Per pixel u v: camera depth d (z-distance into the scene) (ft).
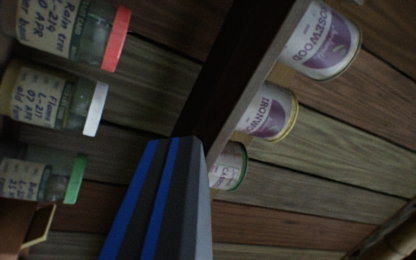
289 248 3.467
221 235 2.881
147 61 1.574
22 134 1.651
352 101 2.174
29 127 1.636
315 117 2.178
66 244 2.357
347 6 1.677
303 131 2.241
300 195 2.797
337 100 2.127
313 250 3.674
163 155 0.211
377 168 2.847
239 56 1.190
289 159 2.410
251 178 2.439
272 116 1.294
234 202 2.630
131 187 0.178
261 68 1.043
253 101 1.228
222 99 1.236
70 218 2.179
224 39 1.397
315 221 3.204
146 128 1.847
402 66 2.083
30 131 1.652
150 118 1.807
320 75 1.278
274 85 1.344
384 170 2.904
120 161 1.960
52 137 1.713
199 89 1.545
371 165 2.785
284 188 2.654
